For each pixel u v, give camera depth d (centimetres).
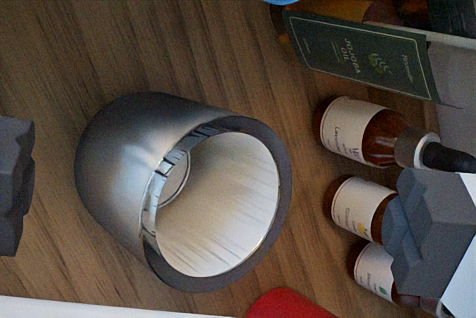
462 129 38.8
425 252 11.2
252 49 35.3
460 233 11.0
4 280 30.3
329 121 38.0
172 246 29.7
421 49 27.5
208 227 30.7
